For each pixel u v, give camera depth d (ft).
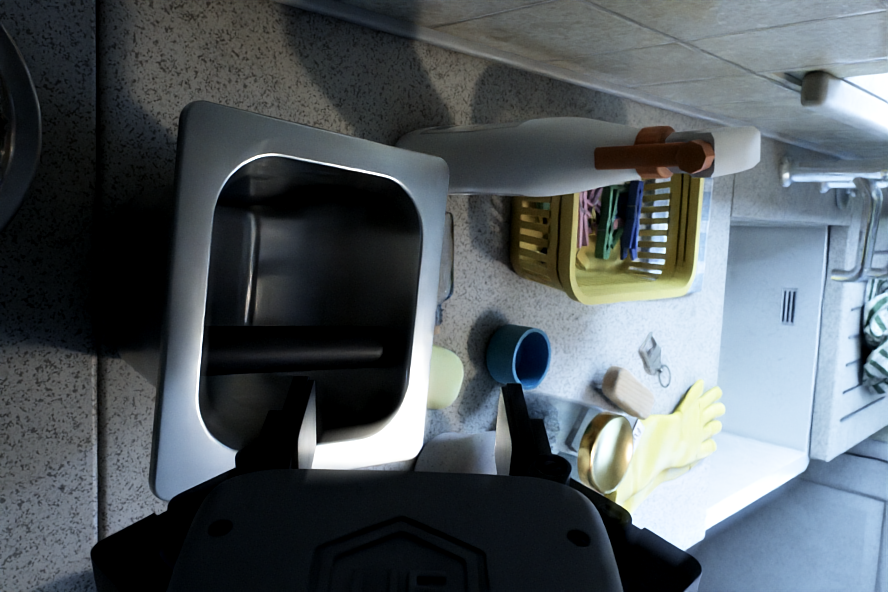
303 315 1.534
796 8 1.603
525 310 2.379
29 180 1.118
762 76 2.320
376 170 1.250
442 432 2.156
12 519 1.352
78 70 1.356
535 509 0.575
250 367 1.168
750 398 5.140
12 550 1.358
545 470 0.705
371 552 0.525
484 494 0.587
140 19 1.426
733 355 5.213
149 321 1.256
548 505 0.581
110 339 1.446
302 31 1.686
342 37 1.766
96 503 1.462
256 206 1.585
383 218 1.389
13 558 1.360
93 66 1.376
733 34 1.838
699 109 3.003
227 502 0.568
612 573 0.527
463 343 2.183
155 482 1.025
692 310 3.224
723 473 4.422
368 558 0.519
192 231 1.026
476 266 2.190
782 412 4.991
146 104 1.451
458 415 2.199
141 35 1.430
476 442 1.950
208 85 1.538
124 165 1.432
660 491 3.180
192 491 0.661
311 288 1.522
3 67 1.092
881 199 3.495
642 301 2.907
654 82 2.490
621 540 0.656
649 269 2.674
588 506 0.588
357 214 1.426
